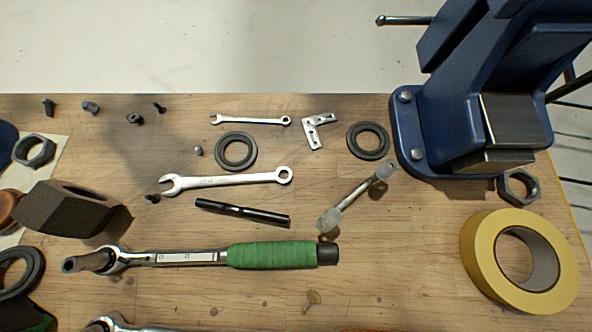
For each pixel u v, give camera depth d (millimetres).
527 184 294
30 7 1608
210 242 277
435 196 294
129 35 1518
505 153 220
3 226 271
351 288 260
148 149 317
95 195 281
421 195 294
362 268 267
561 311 252
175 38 1507
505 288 237
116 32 1528
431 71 307
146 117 334
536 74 220
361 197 294
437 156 269
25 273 256
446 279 263
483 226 257
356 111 335
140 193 297
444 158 257
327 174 304
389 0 1607
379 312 252
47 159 310
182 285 262
